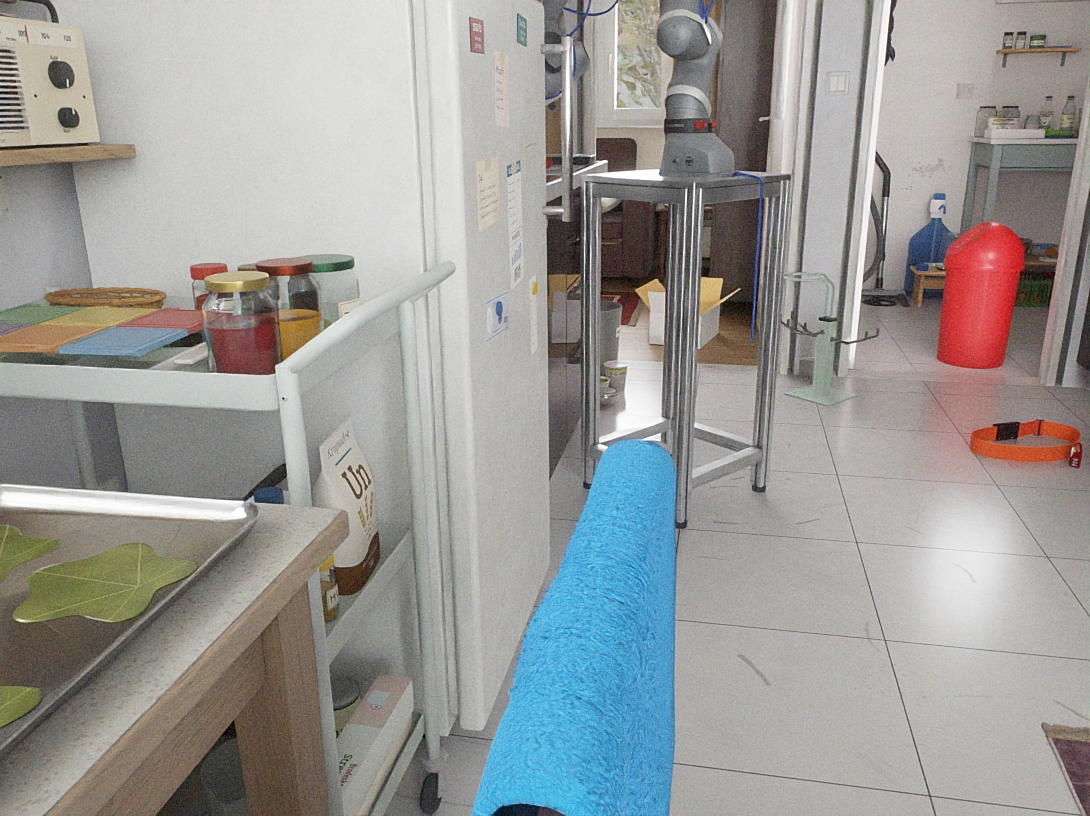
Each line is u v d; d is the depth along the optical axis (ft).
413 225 4.101
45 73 3.625
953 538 7.471
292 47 3.958
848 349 11.995
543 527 6.375
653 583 1.234
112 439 4.951
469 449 4.407
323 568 3.549
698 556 7.218
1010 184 16.794
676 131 7.343
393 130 3.983
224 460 4.706
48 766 1.433
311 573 2.161
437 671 4.855
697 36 6.972
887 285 17.796
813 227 11.494
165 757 1.830
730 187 7.061
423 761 4.549
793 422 10.293
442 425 4.432
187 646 1.753
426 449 4.447
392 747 4.215
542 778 0.803
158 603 1.885
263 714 2.284
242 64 4.026
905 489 8.445
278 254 4.279
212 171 4.215
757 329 14.691
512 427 5.238
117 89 4.182
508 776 0.815
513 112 4.870
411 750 4.361
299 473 2.899
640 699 1.096
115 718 1.546
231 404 2.873
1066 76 16.071
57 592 1.931
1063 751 4.959
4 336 3.221
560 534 7.622
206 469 4.746
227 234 4.300
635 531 1.298
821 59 10.872
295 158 4.114
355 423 4.481
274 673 2.234
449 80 3.867
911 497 8.269
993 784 4.749
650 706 1.163
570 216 5.737
